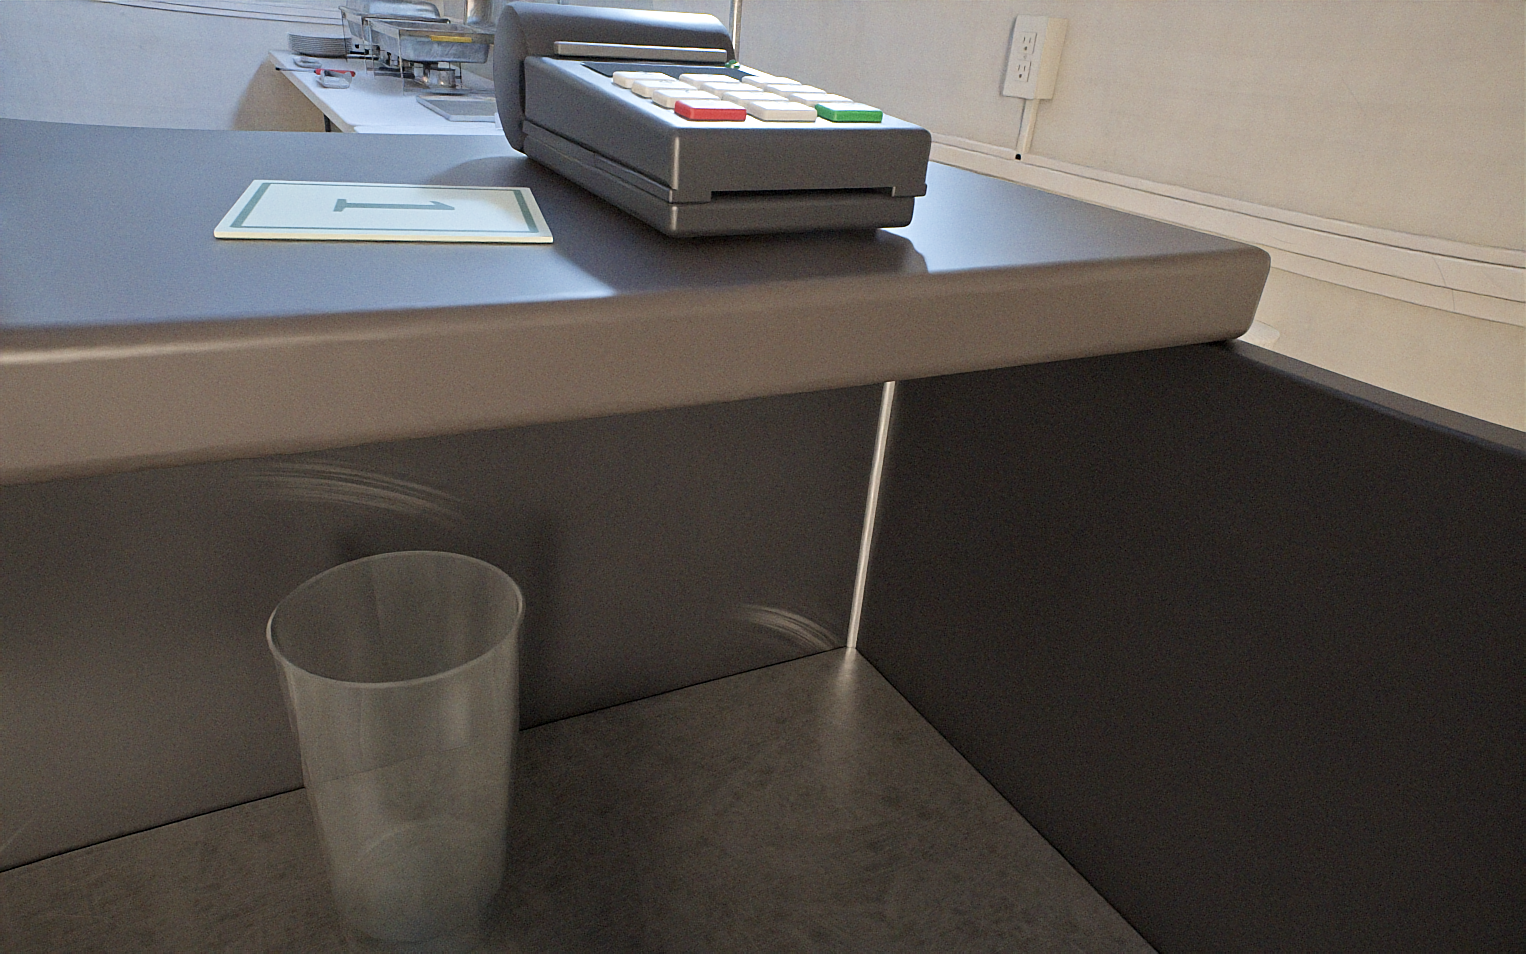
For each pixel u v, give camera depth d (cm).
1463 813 27.6
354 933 36.0
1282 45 124.7
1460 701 27.1
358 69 414.4
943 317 26.1
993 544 42.5
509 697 45.1
